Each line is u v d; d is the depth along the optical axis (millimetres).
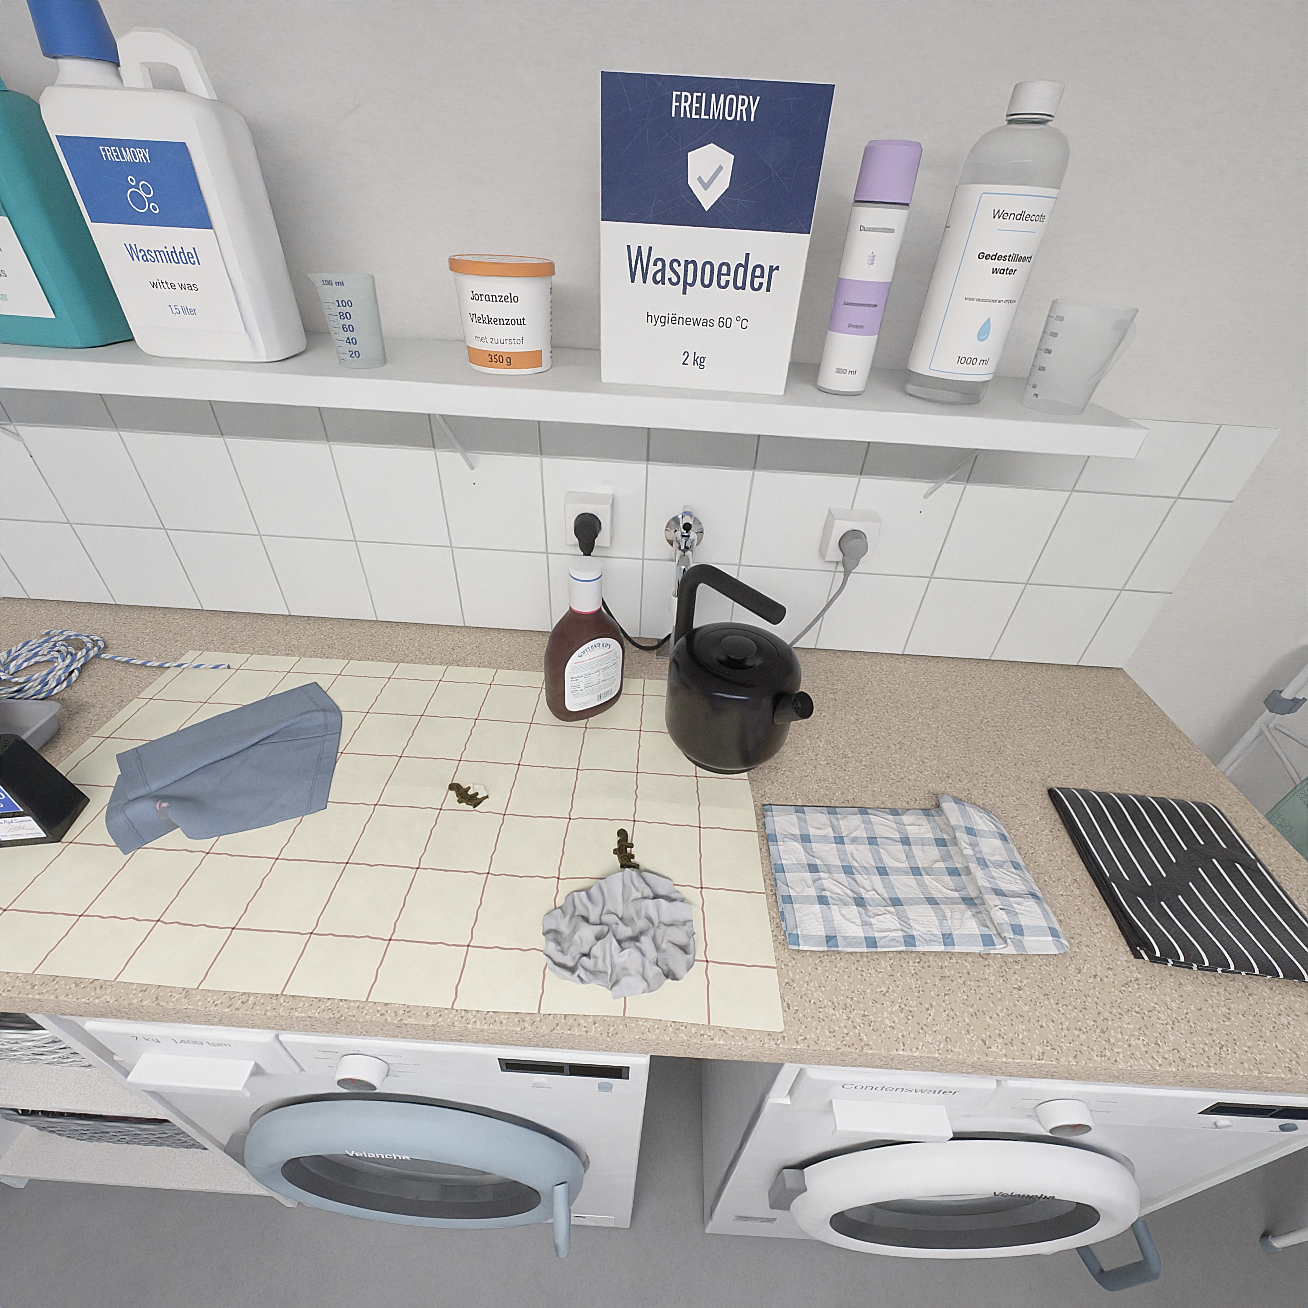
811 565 922
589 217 677
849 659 998
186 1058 628
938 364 596
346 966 561
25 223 554
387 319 747
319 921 594
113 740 771
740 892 644
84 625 966
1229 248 671
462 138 639
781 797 753
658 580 948
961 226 540
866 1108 626
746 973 575
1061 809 752
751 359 595
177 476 874
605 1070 608
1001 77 595
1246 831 747
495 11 581
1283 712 964
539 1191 749
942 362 593
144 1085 612
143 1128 945
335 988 545
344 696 861
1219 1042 547
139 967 551
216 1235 1062
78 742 766
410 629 1003
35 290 583
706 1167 1116
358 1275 1032
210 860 642
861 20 575
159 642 940
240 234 546
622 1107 688
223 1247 1050
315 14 587
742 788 761
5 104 523
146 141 498
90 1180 1038
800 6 571
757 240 536
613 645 792
